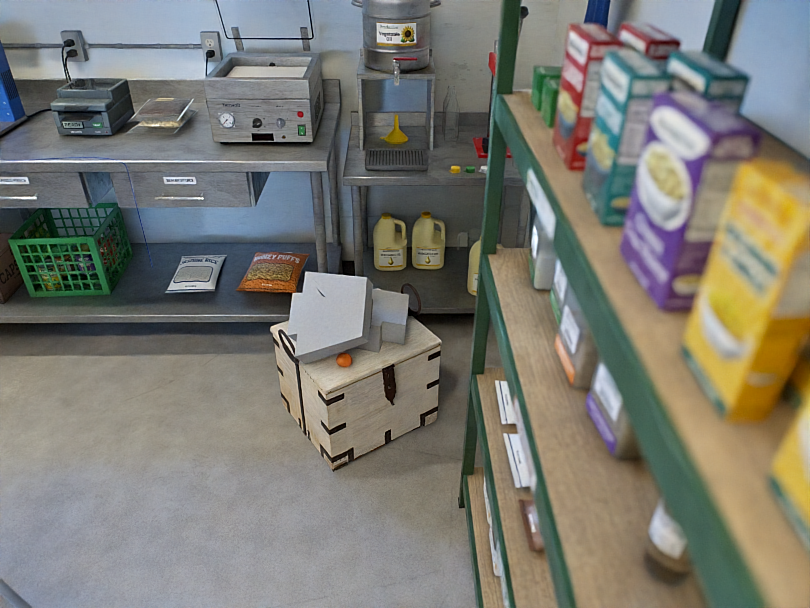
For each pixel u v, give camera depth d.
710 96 0.691
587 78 0.857
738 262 0.473
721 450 0.471
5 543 1.897
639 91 0.688
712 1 1.298
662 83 0.683
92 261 2.532
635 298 0.644
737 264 0.475
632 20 1.732
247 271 2.699
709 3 1.310
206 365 2.605
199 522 1.964
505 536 1.277
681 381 0.536
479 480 1.910
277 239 3.071
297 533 1.933
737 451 0.470
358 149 2.496
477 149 2.471
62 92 2.287
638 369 0.548
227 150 2.197
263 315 2.517
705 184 0.547
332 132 2.365
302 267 2.759
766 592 0.376
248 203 2.214
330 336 1.938
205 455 2.195
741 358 0.471
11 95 2.349
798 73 1.023
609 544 0.833
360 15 2.507
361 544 1.902
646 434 0.524
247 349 2.697
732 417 0.493
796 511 0.412
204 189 2.181
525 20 2.527
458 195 2.955
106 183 2.324
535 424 1.018
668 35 0.864
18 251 2.483
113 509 2.003
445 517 1.986
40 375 2.545
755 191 0.450
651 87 0.685
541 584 1.190
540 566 1.221
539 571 1.212
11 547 1.886
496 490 1.374
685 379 0.538
